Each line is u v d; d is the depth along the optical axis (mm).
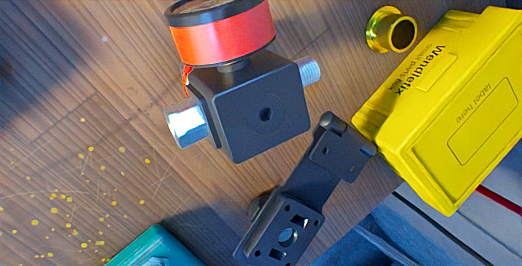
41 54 218
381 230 1874
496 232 689
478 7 336
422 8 312
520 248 655
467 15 307
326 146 268
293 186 279
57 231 257
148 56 241
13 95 220
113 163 256
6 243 247
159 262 272
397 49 290
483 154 311
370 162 349
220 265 322
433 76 284
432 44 312
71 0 215
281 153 307
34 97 224
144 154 262
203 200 293
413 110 281
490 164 317
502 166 533
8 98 219
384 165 357
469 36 287
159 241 270
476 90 281
